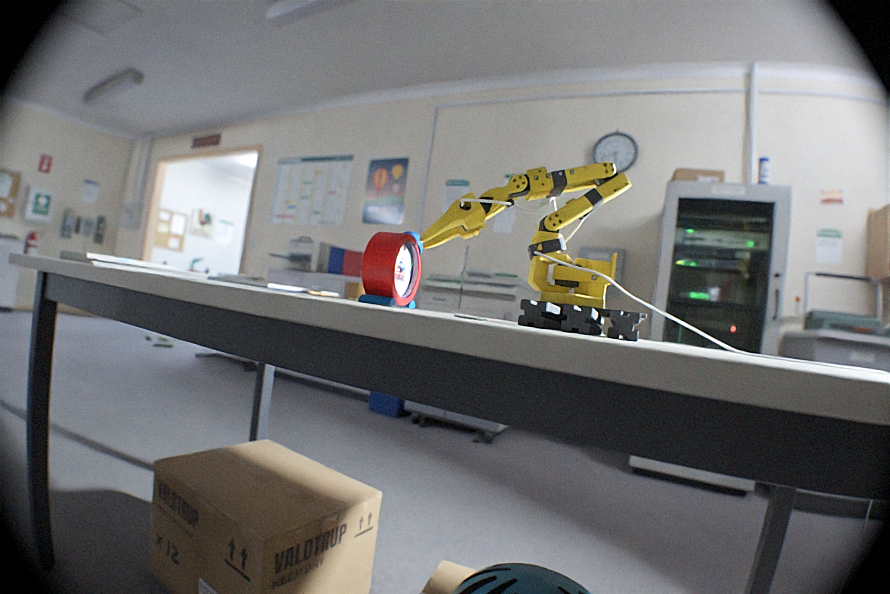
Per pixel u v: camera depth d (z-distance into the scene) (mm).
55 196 4917
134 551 993
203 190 6893
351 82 3624
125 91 4126
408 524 1418
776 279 1974
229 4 2635
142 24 2875
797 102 2396
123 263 728
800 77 2383
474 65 3128
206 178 6908
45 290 791
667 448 302
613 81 2921
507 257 3179
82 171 5176
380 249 598
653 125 2789
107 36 3025
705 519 1704
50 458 1354
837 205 2282
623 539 1477
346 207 3878
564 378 338
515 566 656
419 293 3416
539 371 347
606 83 2942
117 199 5667
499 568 658
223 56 3342
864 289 2194
